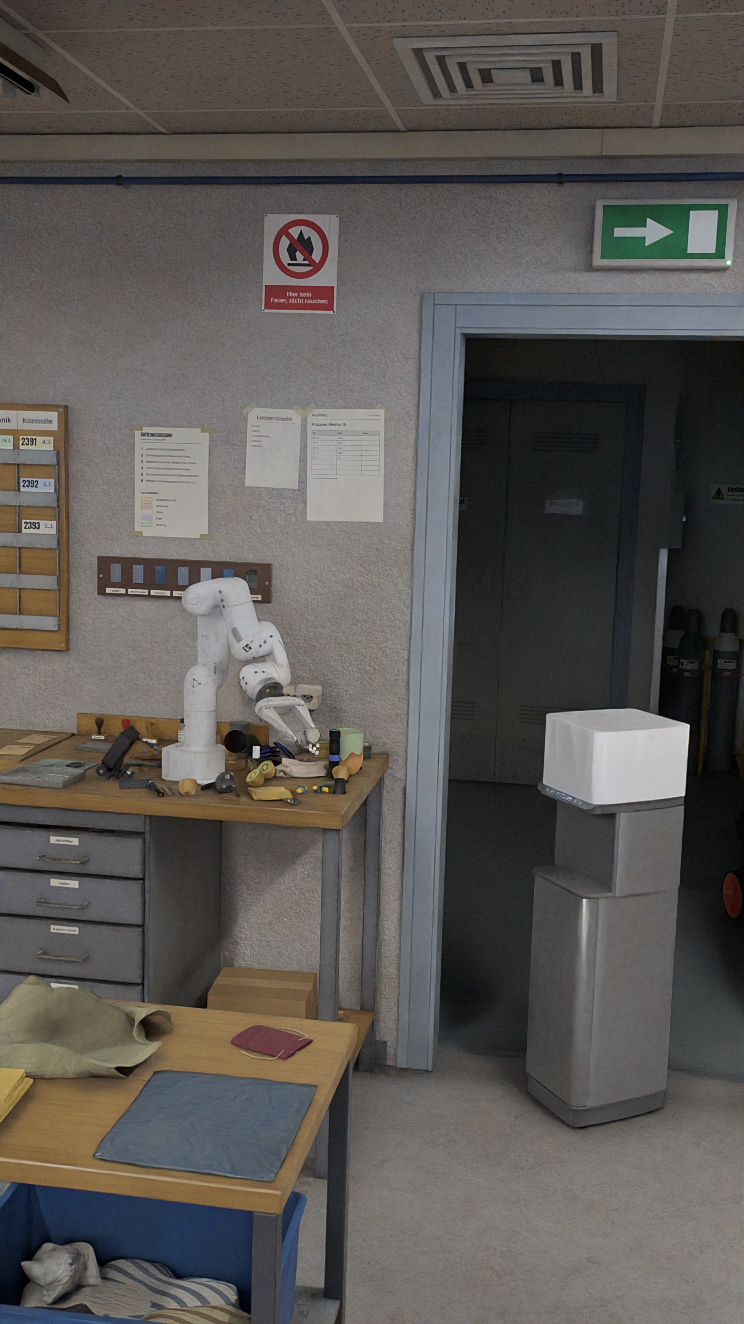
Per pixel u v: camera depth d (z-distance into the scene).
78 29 2.653
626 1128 3.428
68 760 3.408
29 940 3.183
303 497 3.561
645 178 3.245
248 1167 1.470
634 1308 2.700
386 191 3.412
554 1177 3.181
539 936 3.485
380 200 3.418
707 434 7.533
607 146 3.267
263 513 3.586
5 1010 1.831
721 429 7.516
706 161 3.270
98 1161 1.484
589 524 6.843
